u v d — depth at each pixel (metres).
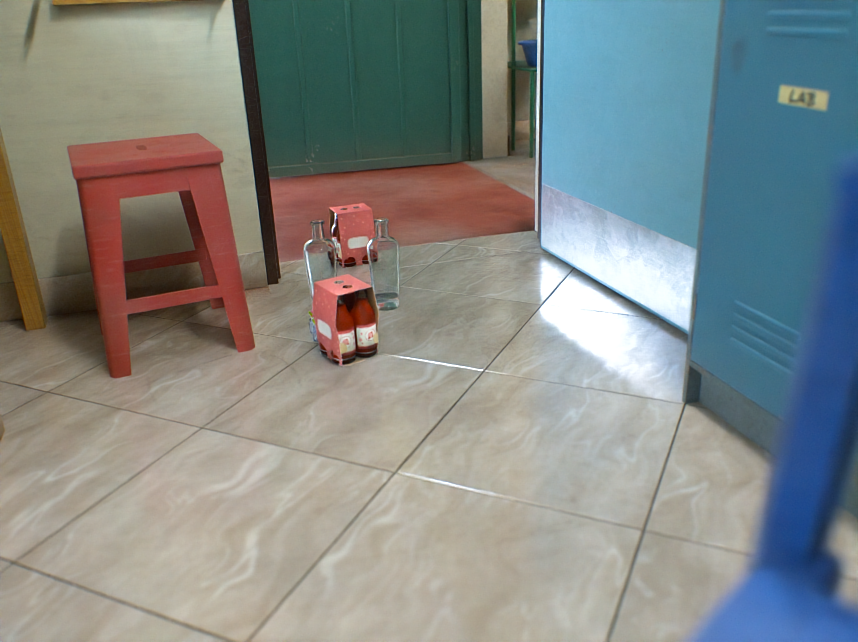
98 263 1.578
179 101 1.943
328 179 3.457
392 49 3.429
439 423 1.435
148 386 1.621
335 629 0.973
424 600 1.014
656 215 1.781
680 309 1.750
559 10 2.046
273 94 3.383
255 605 1.017
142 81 1.903
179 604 1.024
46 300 2.006
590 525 1.144
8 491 1.282
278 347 1.781
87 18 1.821
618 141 1.881
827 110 1.038
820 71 1.039
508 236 2.535
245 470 1.314
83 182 1.525
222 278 1.696
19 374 1.698
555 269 2.214
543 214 2.323
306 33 3.324
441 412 1.473
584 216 2.093
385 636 0.959
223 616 1.001
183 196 1.883
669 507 1.177
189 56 1.914
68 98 1.868
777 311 1.188
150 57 1.889
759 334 1.235
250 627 0.981
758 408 1.266
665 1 1.629
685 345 1.710
